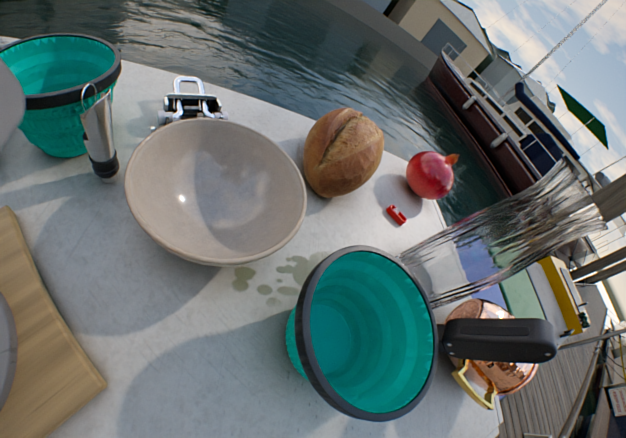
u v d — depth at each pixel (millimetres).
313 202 268
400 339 161
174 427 107
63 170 147
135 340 123
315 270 127
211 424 118
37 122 106
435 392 205
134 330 126
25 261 98
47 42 117
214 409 124
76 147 147
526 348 136
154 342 129
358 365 169
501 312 199
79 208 142
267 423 133
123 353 116
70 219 135
